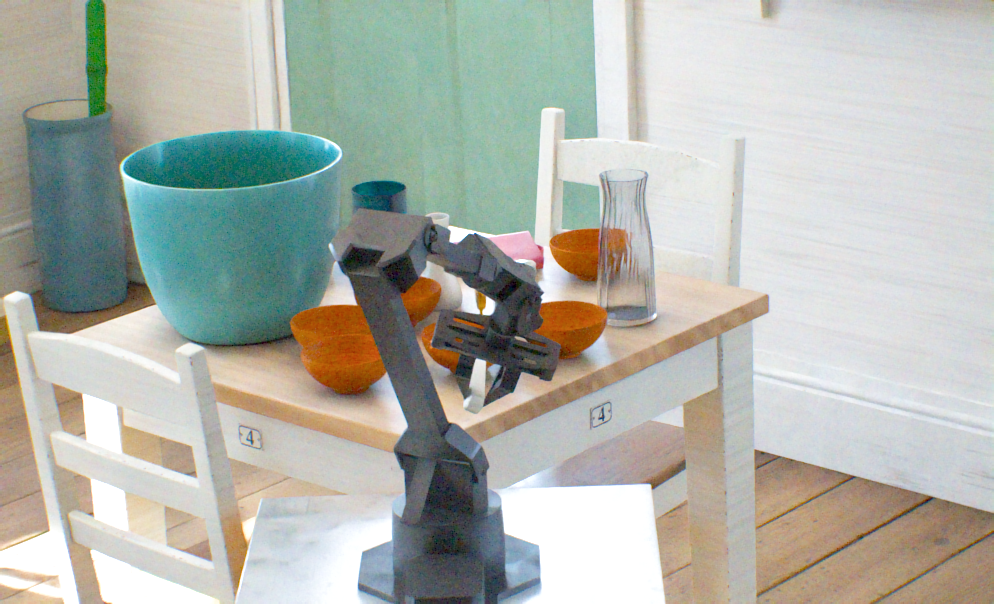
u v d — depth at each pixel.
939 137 4.734
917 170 4.784
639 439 4.022
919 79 4.730
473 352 3.132
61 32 6.299
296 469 3.448
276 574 3.021
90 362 3.285
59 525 3.475
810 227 4.982
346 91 5.750
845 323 4.986
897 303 4.892
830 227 4.951
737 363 3.723
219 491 3.201
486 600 2.909
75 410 5.568
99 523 3.432
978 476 4.843
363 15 5.653
